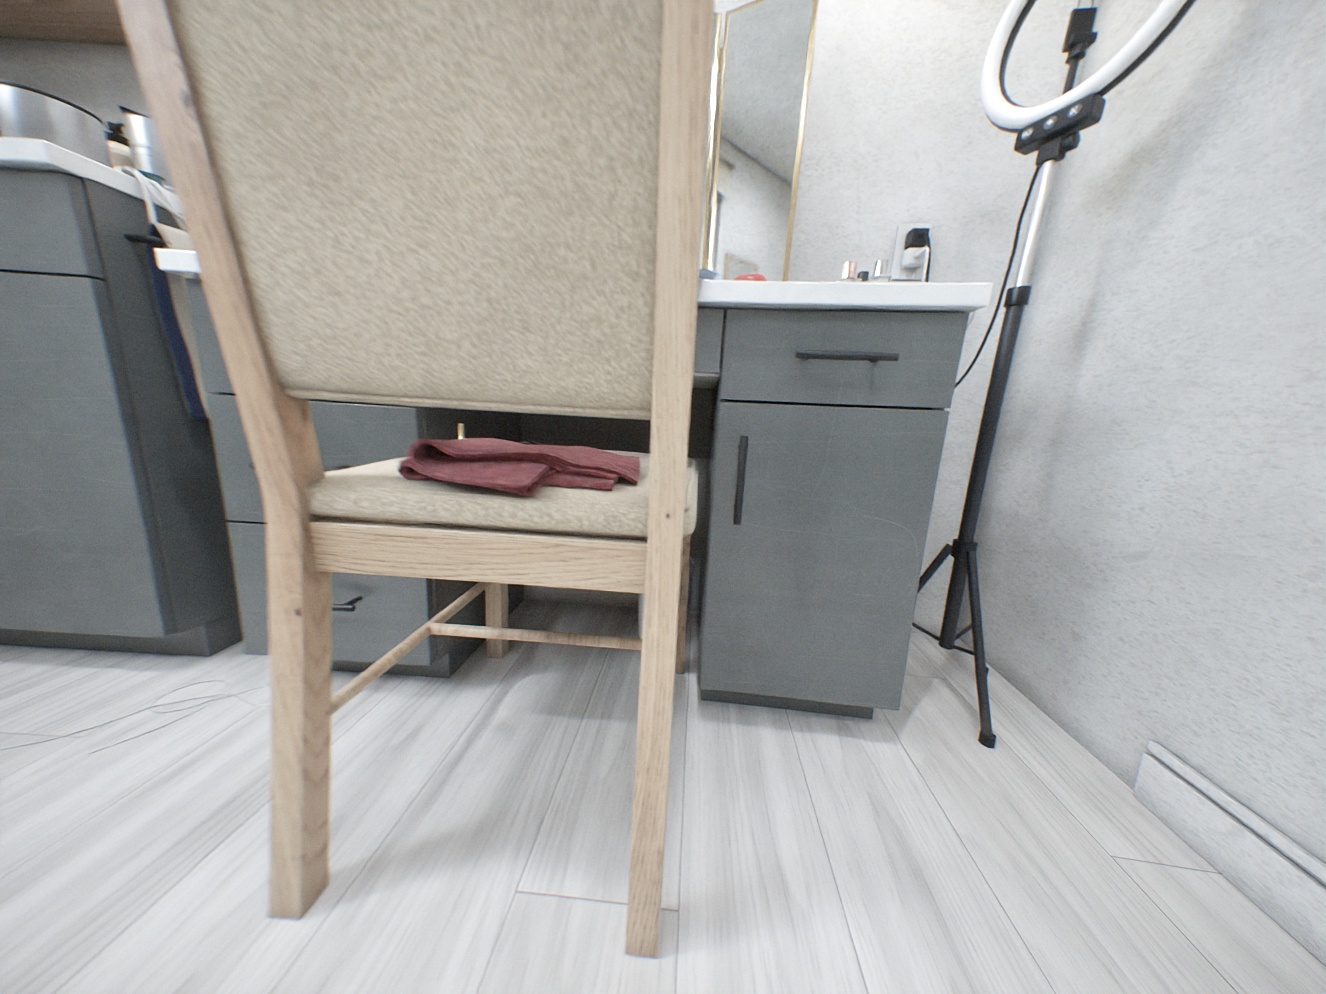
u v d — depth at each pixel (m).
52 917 0.500
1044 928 0.527
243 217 0.372
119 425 0.784
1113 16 0.879
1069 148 0.729
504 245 0.361
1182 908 0.563
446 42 0.322
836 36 0.950
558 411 0.408
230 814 0.611
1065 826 0.656
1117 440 0.781
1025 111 0.769
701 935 0.492
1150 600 0.714
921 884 0.559
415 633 0.671
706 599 0.744
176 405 0.852
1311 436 0.554
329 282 0.381
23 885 0.529
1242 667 0.603
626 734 0.764
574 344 0.380
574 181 0.340
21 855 0.561
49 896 0.519
